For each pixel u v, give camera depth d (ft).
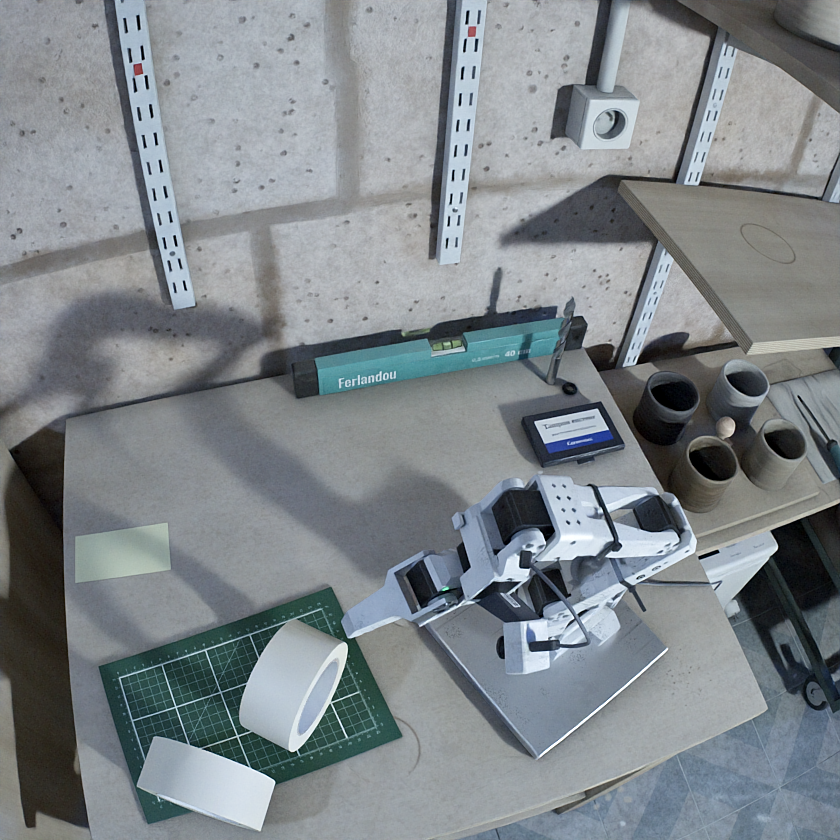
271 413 2.887
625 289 3.259
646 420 3.228
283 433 2.826
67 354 2.613
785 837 3.947
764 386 3.255
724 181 2.851
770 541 3.639
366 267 2.744
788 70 1.549
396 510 2.627
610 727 2.121
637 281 3.237
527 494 1.535
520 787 1.992
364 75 2.087
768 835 3.975
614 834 4.078
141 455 2.723
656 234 2.476
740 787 4.244
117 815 1.836
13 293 2.298
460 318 3.119
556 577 1.916
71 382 2.733
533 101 2.319
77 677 2.122
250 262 2.565
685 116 2.516
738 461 3.223
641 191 2.591
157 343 2.728
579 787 1.990
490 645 2.249
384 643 2.296
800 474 3.187
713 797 4.211
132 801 1.874
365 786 1.982
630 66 2.276
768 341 2.091
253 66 1.945
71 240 2.230
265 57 1.933
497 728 2.120
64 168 1.998
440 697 2.183
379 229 2.616
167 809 1.863
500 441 2.848
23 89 1.727
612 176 2.692
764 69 2.378
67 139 1.922
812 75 1.467
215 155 2.161
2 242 2.120
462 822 1.916
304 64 1.994
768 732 4.508
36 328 2.458
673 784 4.296
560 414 2.884
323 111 2.155
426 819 1.920
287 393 2.958
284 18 1.845
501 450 2.820
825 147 2.795
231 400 2.922
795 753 4.378
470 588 1.563
